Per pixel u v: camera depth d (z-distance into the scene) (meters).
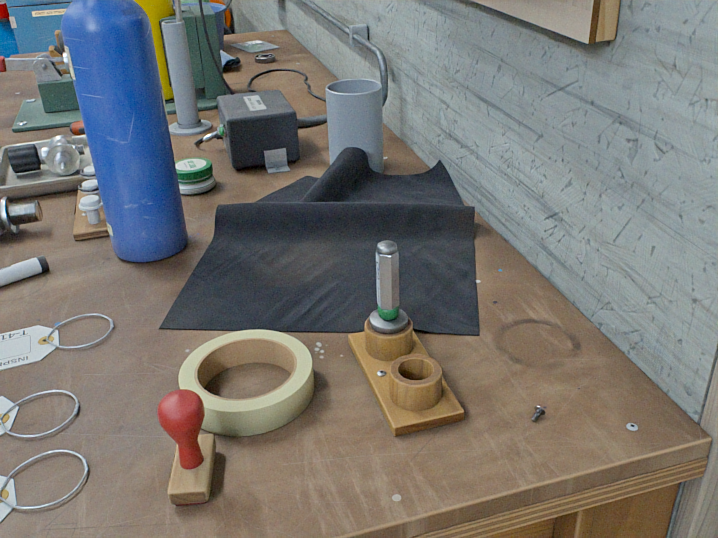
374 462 0.501
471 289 0.693
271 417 0.526
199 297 0.697
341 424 0.535
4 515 0.470
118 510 0.471
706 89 0.464
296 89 1.324
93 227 0.821
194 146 1.075
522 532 0.566
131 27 0.655
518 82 0.702
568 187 0.646
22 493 0.487
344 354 0.611
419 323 0.644
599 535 0.553
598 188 0.601
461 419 0.532
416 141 1.019
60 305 0.696
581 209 0.632
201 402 0.462
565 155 0.642
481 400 0.554
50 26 4.159
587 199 0.620
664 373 0.557
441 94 0.899
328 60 1.445
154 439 0.528
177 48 1.069
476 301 0.674
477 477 0.485
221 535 0.451
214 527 0.457
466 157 0.857
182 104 1.111
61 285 0.729
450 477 0.486
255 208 0.804
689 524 0.559
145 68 0.679
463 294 0.685
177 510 0.470
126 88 0.672
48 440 0.532
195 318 0.665
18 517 0.469
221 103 1.006
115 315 0.677
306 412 0.548
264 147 0.973
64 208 0.894
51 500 0.481
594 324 0.644
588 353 0.601
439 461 0.499
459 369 0.588
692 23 0.465
